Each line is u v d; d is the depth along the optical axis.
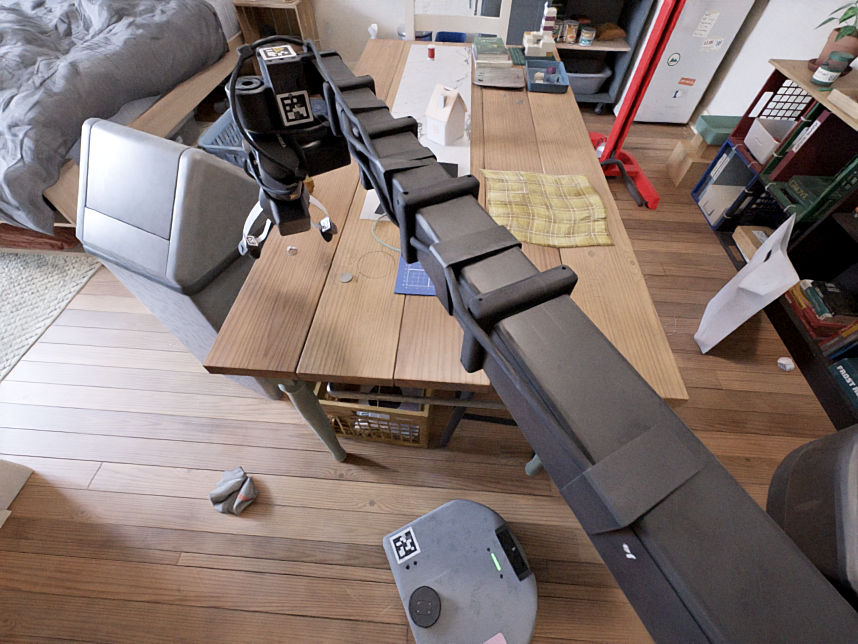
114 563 1.012
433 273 0.214
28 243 1.684
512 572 0.885
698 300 1.633
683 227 1.940
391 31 2.735
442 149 0.962
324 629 0.937
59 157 1.419
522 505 1.119
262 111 0.366
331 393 0.616
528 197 0.842
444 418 1.281
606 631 0.945
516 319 0.172
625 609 0.972
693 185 2.132
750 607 0.109
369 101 0.314
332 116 0.344
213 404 1.296
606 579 1.011
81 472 1.152
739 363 1.439
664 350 0.598
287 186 0.399
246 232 0.550
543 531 1.078
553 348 0.162
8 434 1.219
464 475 1.168
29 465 1.162
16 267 1.676
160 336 1.464
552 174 0.904
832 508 0.132
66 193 1.500
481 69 1.254
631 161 2.174
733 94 2.286
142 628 0.931
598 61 2.654
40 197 1.368
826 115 1.394
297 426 1.254
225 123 2.088
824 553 0.127
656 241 1.868
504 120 1.071
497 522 0.950
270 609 0.959
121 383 1.338
